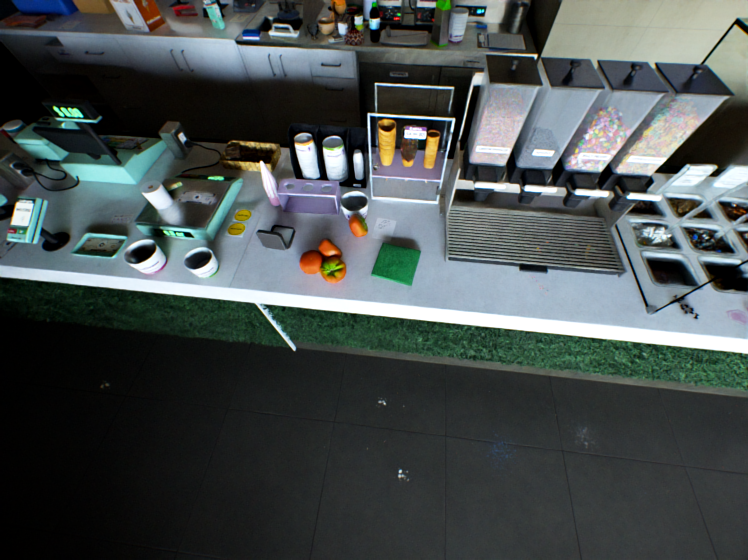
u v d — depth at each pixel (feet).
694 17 5.584
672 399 5.519
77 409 5.469
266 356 5.967
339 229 3.989
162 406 5.490
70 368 5.858
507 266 3.670
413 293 3.479
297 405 5.490
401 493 4.799
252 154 4.651
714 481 4.866
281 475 4.931
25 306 5.679
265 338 5.820
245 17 7.424
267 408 5.466
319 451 5.107
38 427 5.317
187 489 4.837
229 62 7.223
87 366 5.877
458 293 3.477
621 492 4.794
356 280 3.574
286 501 4.750
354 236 3.926
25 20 7.085
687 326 3.253
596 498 4.755
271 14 7.524
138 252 3.641
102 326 6.217
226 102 8.086
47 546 4.478
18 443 5.187
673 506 4.698
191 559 4.396
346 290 3.503
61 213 4.160
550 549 4.439
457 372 5.789
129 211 4.175
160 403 5.517
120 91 8.159
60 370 5.839
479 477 4.906
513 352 4.820
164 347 6.072
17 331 6.264
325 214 4.131
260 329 5.378
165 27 7.136
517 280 3.565
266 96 7.825
